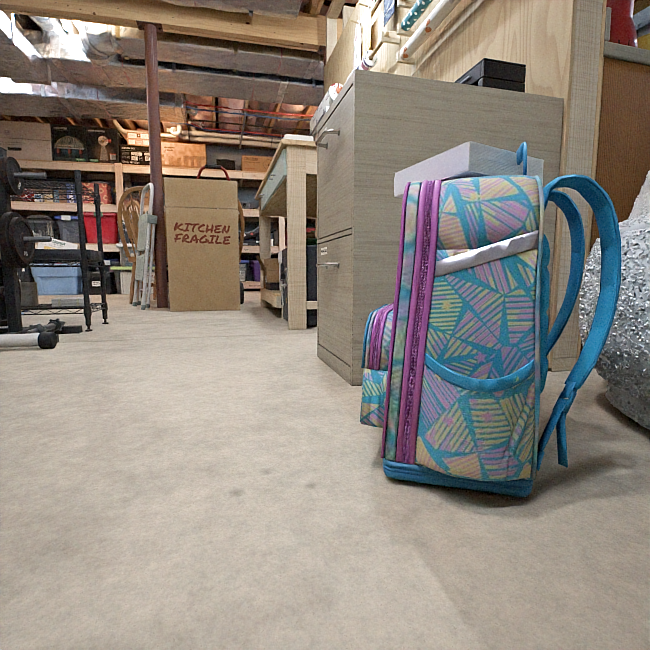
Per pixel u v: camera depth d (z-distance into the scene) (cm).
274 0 284.4
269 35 317.0
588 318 75.4
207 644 29.7
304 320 198.9
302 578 36.4
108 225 562.2
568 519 44.9
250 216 604.9
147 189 317.3
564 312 62.1
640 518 44.9
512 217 44.3
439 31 160.4
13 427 71.8
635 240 63.3
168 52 338.2
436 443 47.5
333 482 53.3
